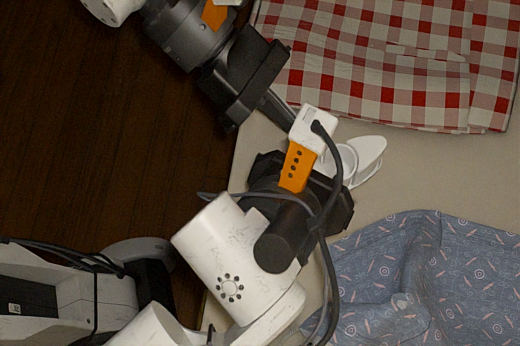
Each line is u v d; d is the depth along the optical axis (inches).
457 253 40.23
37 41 89.37
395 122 42.88
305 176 27.36
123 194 81.29
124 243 70.62
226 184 81.52
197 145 83.46
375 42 45.24
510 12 46.12
